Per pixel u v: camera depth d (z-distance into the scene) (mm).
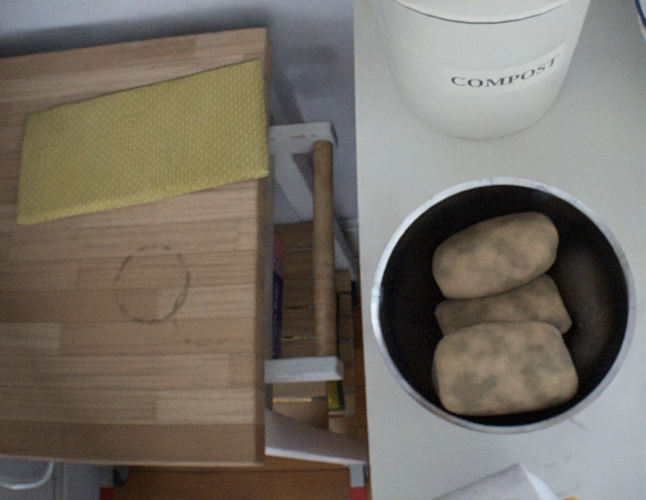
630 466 490
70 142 668
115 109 688
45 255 615
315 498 1269
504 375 450
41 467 1079
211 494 1269
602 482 485
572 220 535
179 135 670
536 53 509
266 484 1281
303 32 824
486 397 447
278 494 1272
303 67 889
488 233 516
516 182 528
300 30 820
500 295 512
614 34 682
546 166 615
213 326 583
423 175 613
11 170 659
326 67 894
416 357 514
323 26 817
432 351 526
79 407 545
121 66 719
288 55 862
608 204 596
